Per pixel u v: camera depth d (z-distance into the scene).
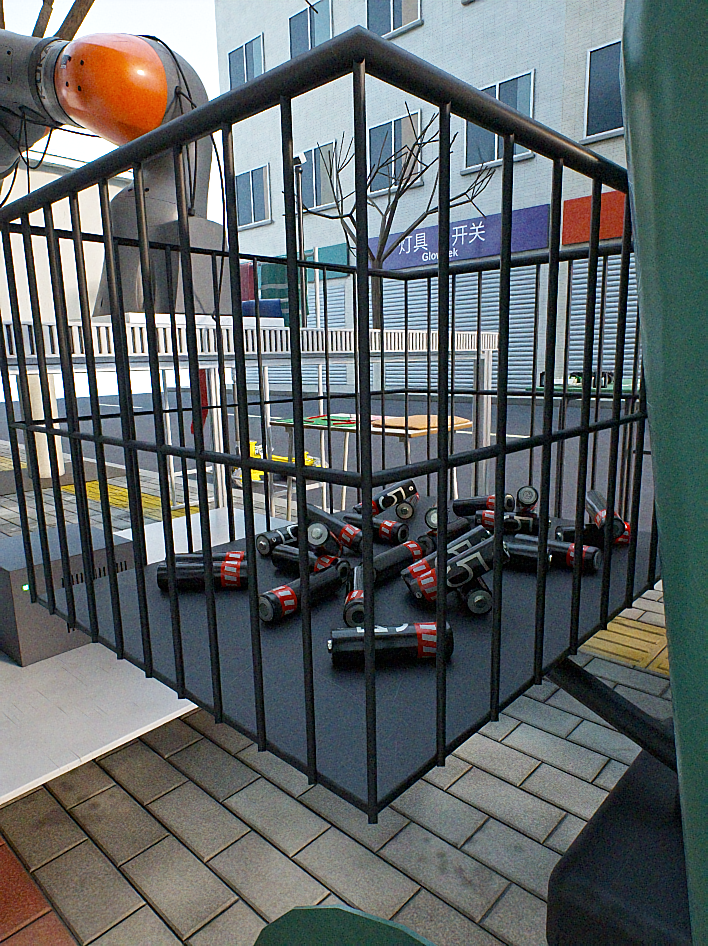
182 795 1.217
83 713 1.093
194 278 0.998
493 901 0.970
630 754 1.310
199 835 1.114
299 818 1.151
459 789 1.216
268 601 0.285
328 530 0.330
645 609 2.041
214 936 0.918
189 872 1.034
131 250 1.007
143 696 1.144
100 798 1.214
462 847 1.079
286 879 1.016
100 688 1.176
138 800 1.210
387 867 1.035
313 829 1.124
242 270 3.320
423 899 0.972
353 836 1.106
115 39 0.941
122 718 1.075
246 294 3.326
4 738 1.025
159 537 2.173
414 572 0.314
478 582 0.297
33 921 0.956
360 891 0.990
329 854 1.065
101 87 0.933
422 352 1.455
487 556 0.289
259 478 4.185
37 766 0.952
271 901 0.975
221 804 1.198
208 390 2.507
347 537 0.385
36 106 1.156
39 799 1.215
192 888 1.002
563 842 1.080
